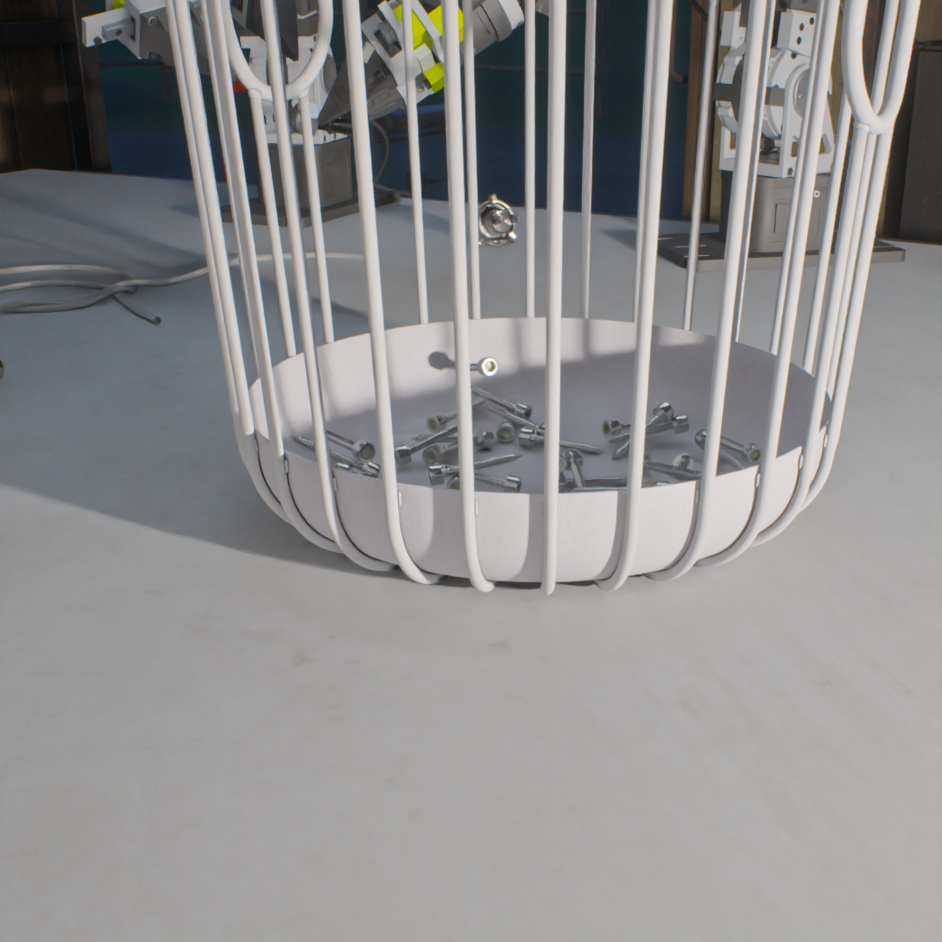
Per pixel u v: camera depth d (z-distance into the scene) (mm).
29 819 354
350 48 376
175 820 354
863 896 325
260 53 1263
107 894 324
